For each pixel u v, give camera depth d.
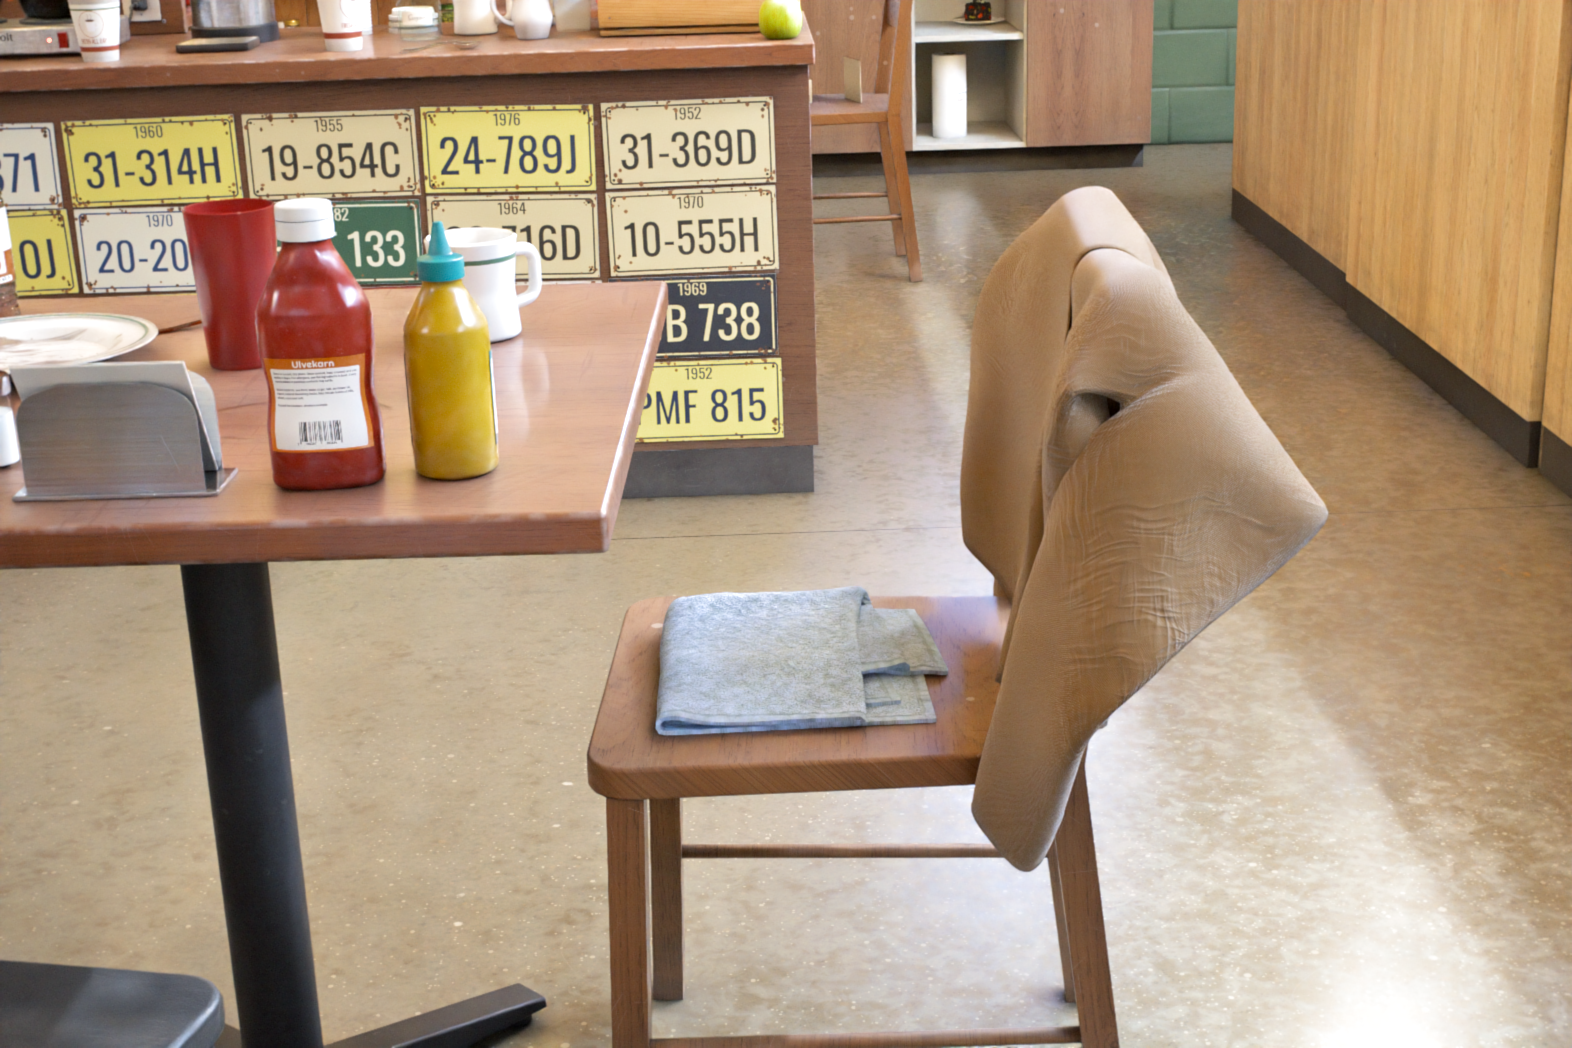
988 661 1.984
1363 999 2.253
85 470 1.536
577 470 1.574
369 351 1.526
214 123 3.720
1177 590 1.614
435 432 1.545
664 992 2.290
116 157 3.735
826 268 5.863
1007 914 2.448
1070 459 1.648
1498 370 4.092
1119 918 2.432
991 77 7.643
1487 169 4.112
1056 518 1.655
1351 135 5.098
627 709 1.906
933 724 1.854
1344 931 2.389
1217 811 2.679
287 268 1.497
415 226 3.787
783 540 3.713
